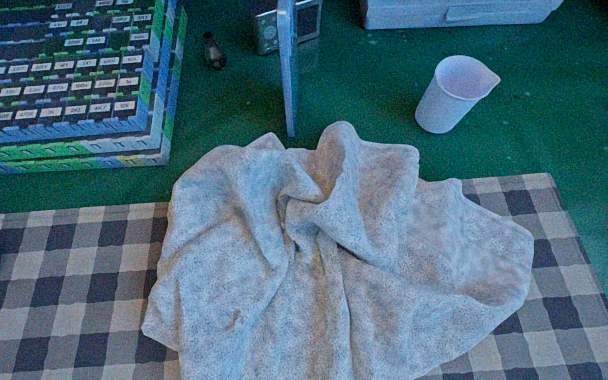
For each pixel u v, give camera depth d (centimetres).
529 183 31.4
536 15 38.9
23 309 27.6
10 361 26.0
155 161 32.1
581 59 37.8
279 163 23.1
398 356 22.9
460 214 28.9
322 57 38.8
